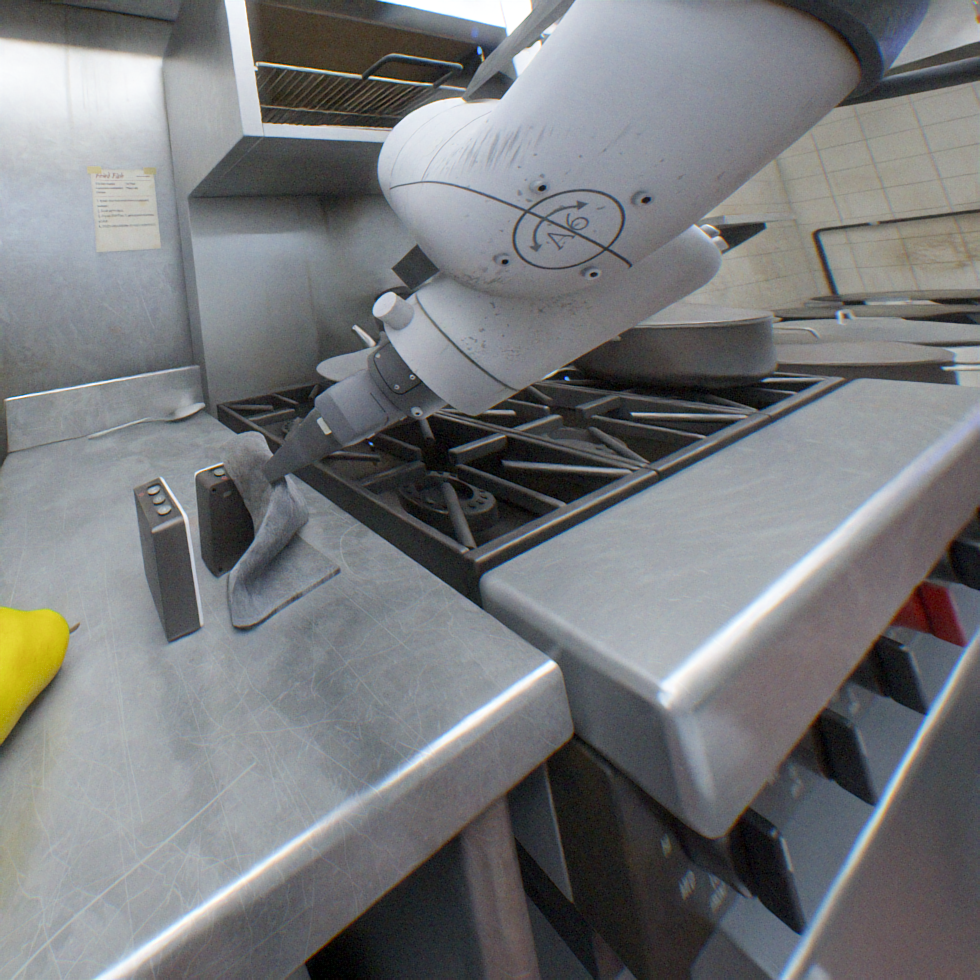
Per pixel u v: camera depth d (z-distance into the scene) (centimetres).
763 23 9.0
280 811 17.1
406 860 17.1
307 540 35.5
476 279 14.0
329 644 24.8
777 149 10.3
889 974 24.2
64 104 96.0
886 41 8.7
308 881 15.7
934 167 202.5
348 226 106.9
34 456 66.2
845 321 125.7
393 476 45.3
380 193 111.1
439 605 26.8
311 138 65.5
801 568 26.3
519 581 27.7
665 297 16.3
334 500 46.8
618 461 42.9
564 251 12.2
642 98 10.2
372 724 20.1
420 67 101.9
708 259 15.3
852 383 56.7
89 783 18.9
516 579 28.0
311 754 19.1
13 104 91.9
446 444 61.6
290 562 32.2
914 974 25.0
